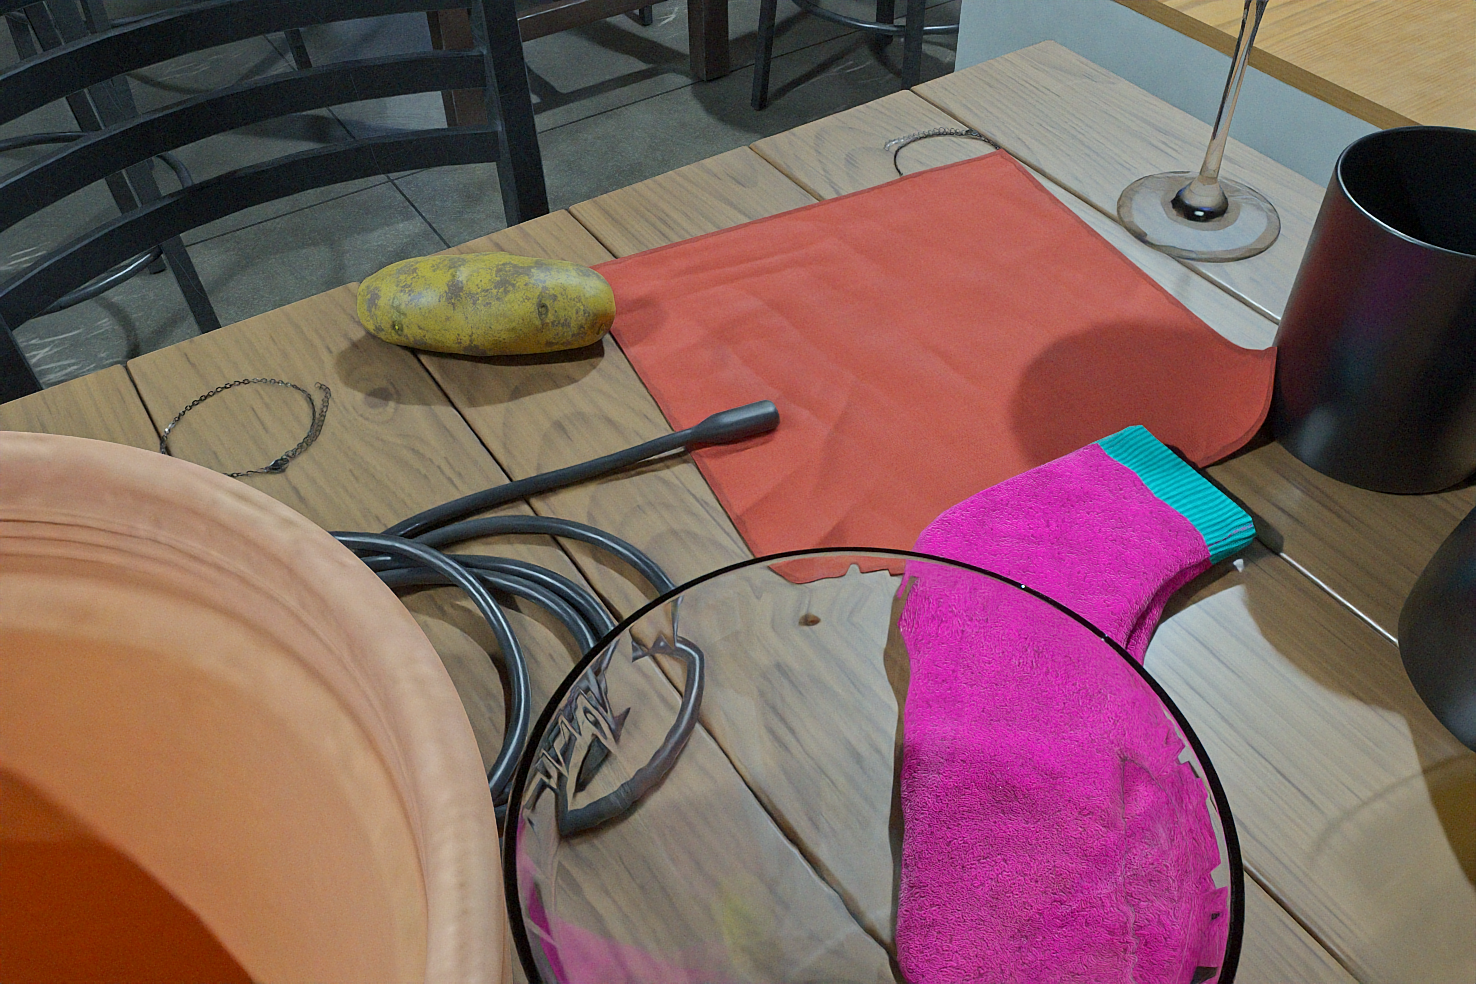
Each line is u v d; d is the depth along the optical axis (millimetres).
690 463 471
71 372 2154
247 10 952
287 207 2505
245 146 2672
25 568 232
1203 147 625
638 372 507
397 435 484
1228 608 420
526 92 1034
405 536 443
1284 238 569
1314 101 1219
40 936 277
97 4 2380
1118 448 450
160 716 240
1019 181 601
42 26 2000
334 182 1044
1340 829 362
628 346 518
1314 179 1253
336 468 472
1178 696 395
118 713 243
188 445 482
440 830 166
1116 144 628
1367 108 1176
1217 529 423
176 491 212
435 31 2446
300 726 217
